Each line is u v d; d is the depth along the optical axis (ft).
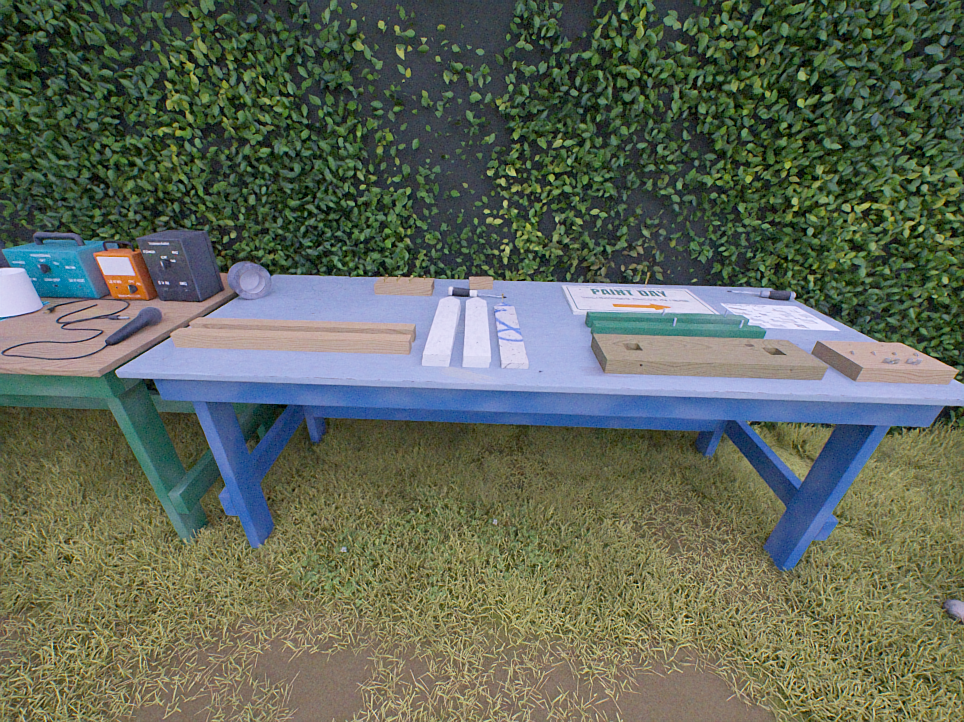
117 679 3.204
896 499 4.933
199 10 3.928
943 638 3.530
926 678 3.319
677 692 3.205
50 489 4.952
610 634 3.555
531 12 3.904
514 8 3.894
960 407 5.968
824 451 3.651
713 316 3.695
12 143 4.414
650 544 4.390
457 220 4.864
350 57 4.125
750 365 2.888
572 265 5.126
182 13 3.963
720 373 2.930
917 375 2.877
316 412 5.455
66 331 3.461
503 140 4.457
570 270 5.088
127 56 4.124
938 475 5.290
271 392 3.089
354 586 3.821
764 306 4.308
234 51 4.060
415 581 3.985
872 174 4.214
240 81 4.275
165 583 3.869
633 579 3.970
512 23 3.860
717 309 4.208
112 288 4.080
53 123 4.347
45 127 4.333
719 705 3.135
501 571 4.094
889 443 5.777
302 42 4.061
